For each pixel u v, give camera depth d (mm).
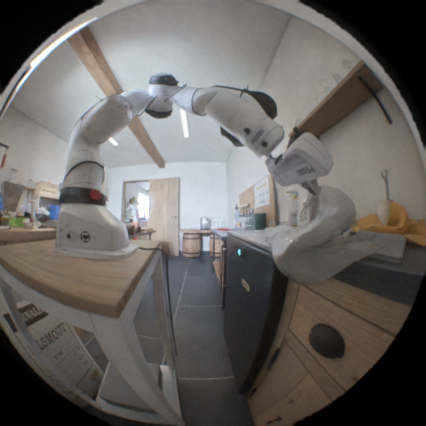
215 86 352
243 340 390
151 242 447
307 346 133
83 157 233
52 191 1590
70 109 1176
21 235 248
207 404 214
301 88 631
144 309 1191
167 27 460
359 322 56
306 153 170
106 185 3913
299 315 198
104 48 485
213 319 1095
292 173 258
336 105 331
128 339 90
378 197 275
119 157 3342
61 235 196
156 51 762
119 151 3011
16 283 52
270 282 289
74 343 245
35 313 150
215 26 475
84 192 235
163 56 852
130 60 799
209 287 1829
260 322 297
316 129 579
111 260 211
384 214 198
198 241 3445
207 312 1220
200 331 921
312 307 169
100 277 135
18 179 864
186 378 423
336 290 127
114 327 85
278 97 986
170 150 3268
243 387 241
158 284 457
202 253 3853
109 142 2514
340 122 422
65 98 909
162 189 3833
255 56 810
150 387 78
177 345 736
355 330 55
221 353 653
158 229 3780
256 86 1287
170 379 337
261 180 1565
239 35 560
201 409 176
